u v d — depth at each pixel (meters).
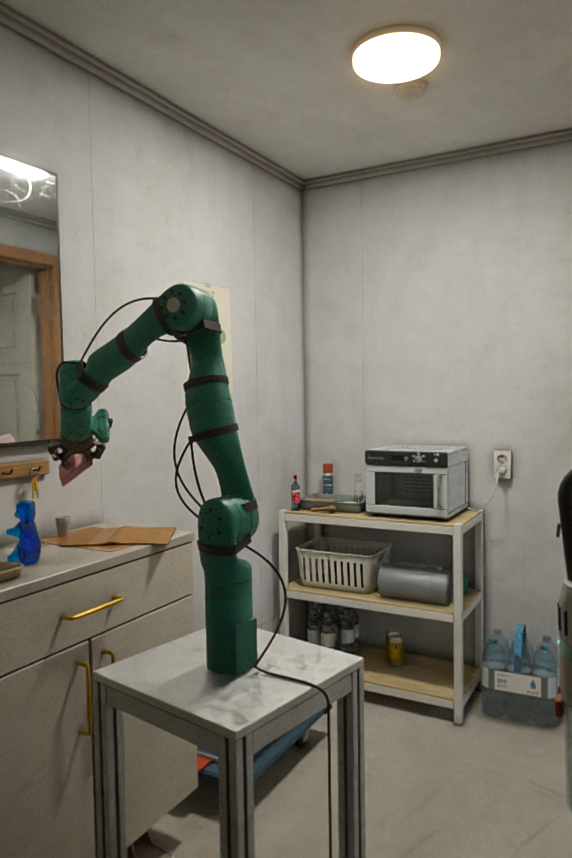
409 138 2.663
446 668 2.869
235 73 2.104
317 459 3.238
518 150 2.713
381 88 2.224
